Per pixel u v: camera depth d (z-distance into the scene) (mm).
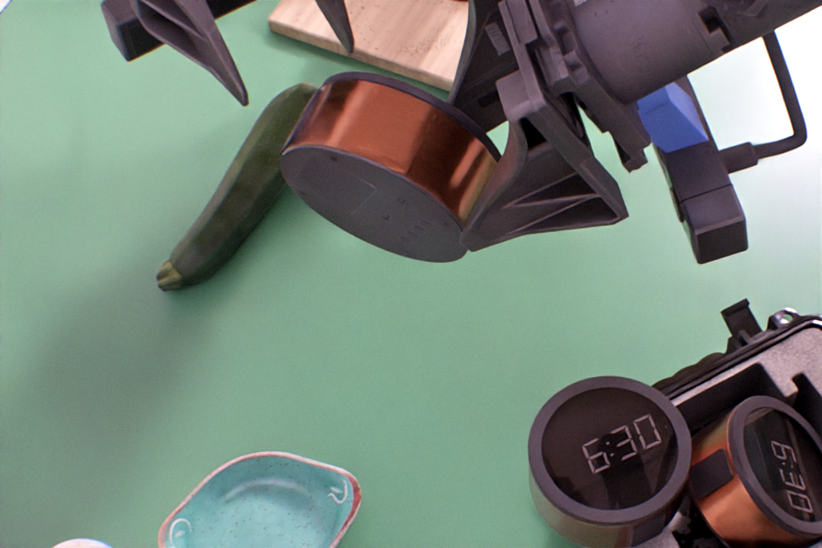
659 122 648
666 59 586
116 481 962
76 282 1043
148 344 1017
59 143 1110
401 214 662
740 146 675
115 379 1002
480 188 656
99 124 1119
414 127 631
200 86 1139
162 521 948
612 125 600
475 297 1039
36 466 966
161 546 897
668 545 876
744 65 1153
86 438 978
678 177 659
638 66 587
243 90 677
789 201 1086
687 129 657
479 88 659
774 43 662
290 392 999
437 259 698
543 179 622
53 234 1065
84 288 1041
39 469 965
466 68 645
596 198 640
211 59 686
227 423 986
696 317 1033
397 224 676
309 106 653
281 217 1073
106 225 1069
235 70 673
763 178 1096
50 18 1180
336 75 654
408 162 627
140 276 1046
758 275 1052
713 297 1042
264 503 945
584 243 1064
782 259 1059
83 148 1107
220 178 1092
